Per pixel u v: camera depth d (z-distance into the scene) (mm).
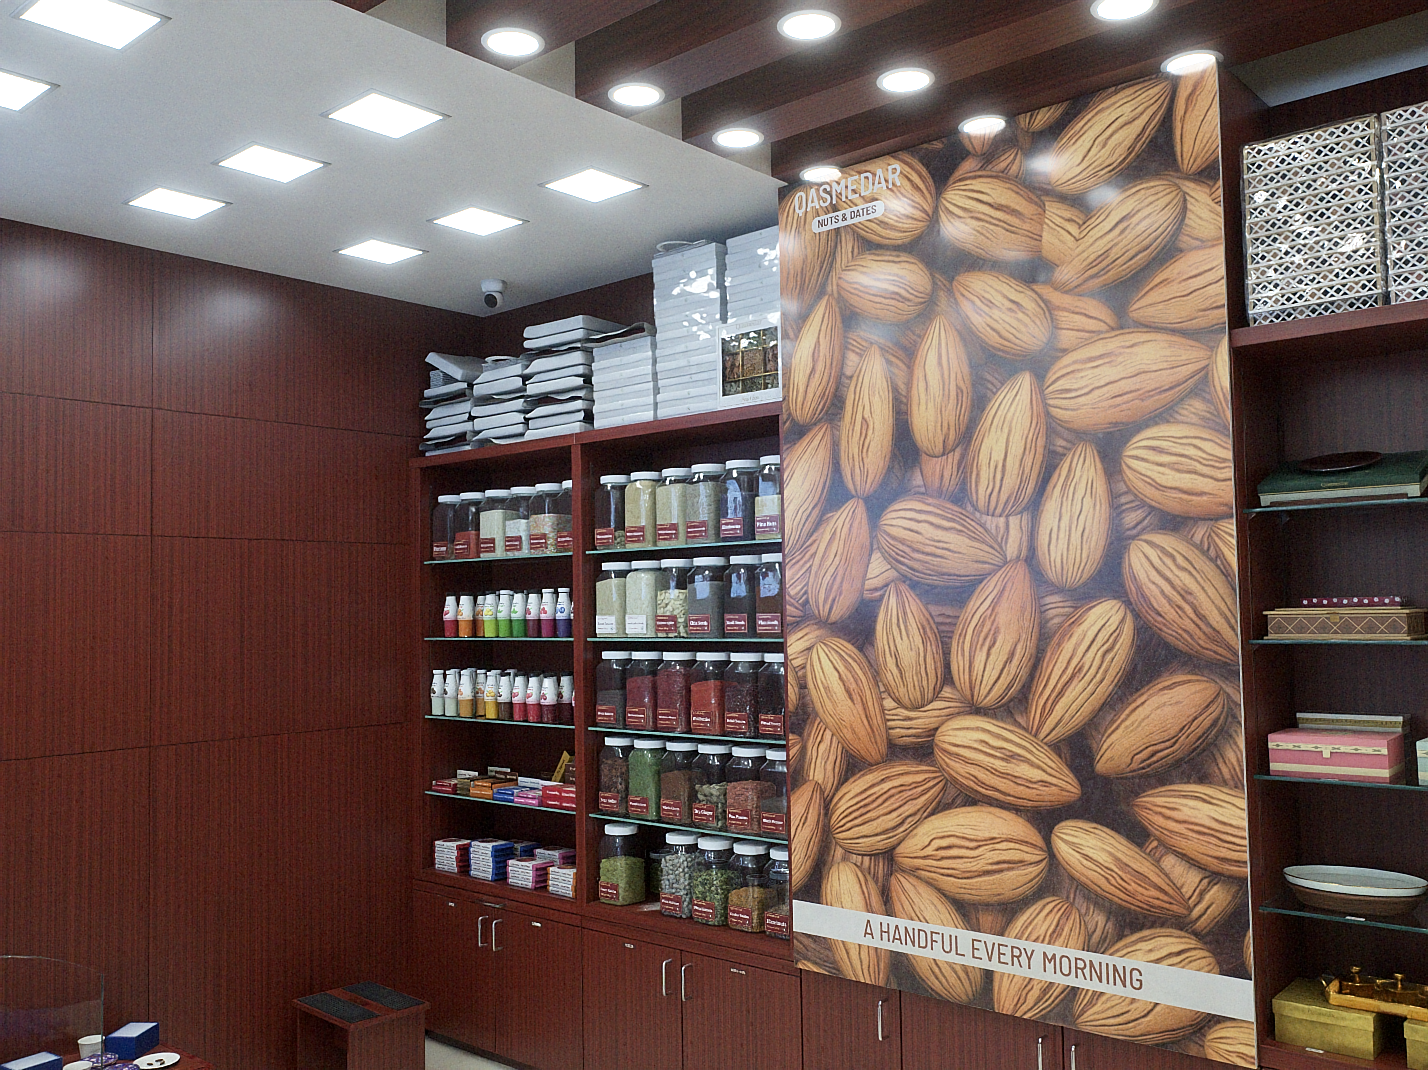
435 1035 4644
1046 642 2986
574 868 4216
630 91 2887
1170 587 2792
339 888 4462
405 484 4758
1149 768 2812
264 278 4355
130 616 3949
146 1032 3715
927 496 3216
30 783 3704
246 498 4265
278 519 4352
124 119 3004
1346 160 2661
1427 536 2793
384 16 2533
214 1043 4089
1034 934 2986
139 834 3938
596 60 2884
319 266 4300
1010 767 3039
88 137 3112
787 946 3512
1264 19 2615
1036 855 2988
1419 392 2812
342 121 3029
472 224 3854
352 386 4602
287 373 4405
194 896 4062
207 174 3387
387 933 4603
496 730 4930
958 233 3177
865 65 2834
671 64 2756
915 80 2855
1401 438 2834
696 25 2677
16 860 3665
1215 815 2713
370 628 4611
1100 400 2913
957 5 2679
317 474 4475
